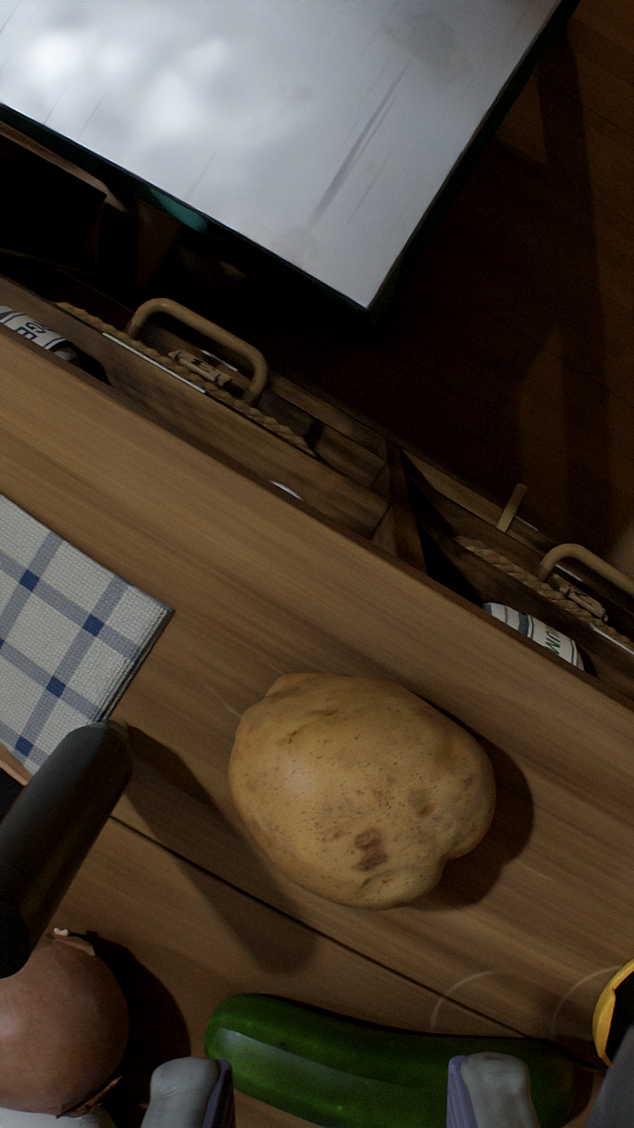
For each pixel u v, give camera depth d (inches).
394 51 18.92
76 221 42.48
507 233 46.80
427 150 19.28
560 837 14.79
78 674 14.62
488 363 48.05
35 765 14.94
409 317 47.85
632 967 15.01
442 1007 15.47
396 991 15.45
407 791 12.00
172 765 14.91
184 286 48.16
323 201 19.60
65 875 10.45
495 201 46.54
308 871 12.32
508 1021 15.47
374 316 26.72
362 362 48.39
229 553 14.25
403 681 14.46
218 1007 14.97
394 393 48.59
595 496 48.95
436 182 19.40
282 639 14.44
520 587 25.20
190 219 42.28
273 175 19.55
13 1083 12.95
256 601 14.36
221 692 14.64
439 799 12.11
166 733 14.81
